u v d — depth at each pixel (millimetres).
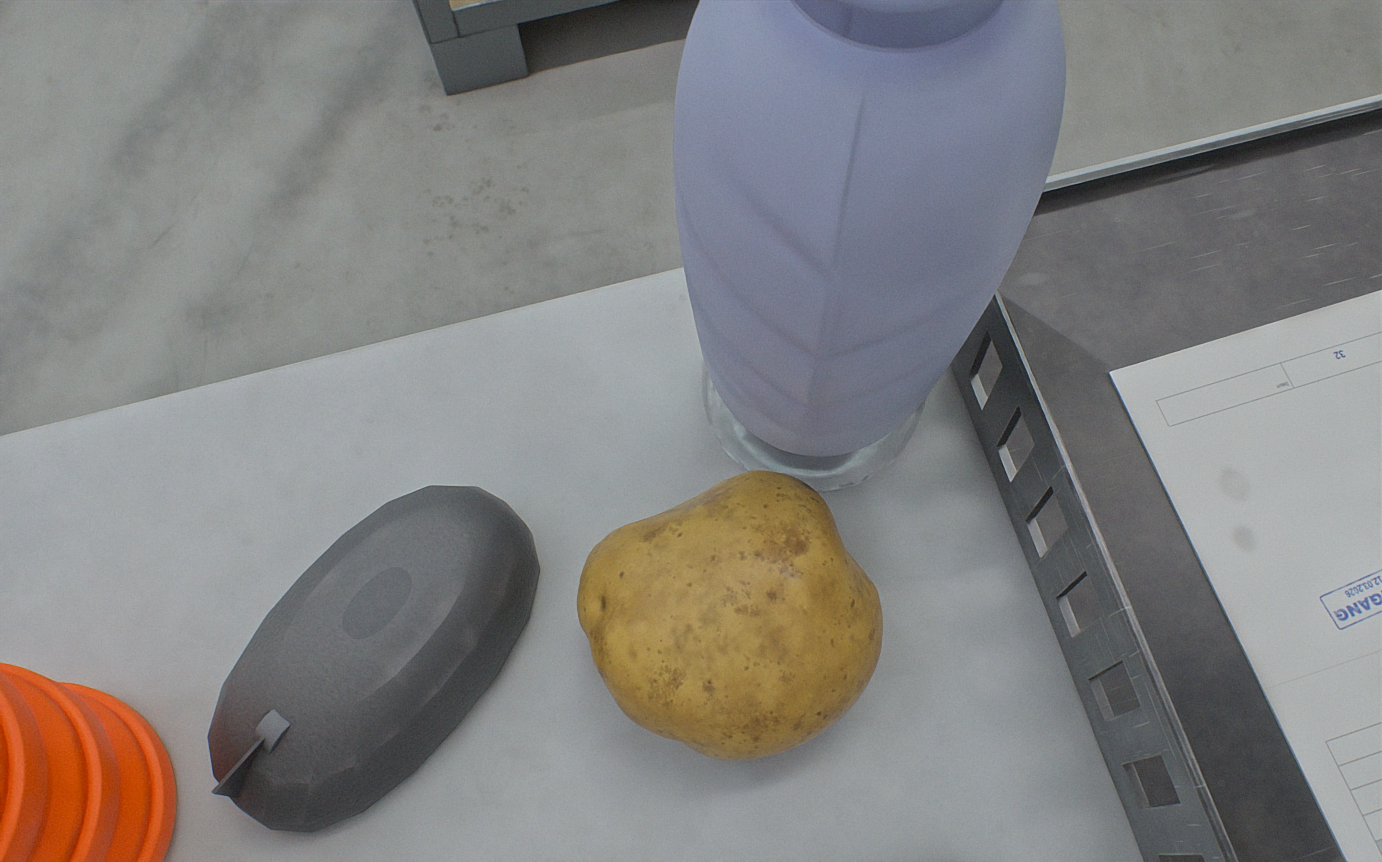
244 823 325
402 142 1450
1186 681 332
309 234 1405
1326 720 327
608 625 299
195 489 360
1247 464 354
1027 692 335
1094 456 357
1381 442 356
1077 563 301
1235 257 381
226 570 351
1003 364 315
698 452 363
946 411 367
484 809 325
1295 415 359
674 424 366
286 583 349
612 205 1415
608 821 324
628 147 1445
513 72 1466
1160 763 324
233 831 324
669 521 306
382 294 1375
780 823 323
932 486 358
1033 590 346
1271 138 390
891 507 356
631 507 356
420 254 1394
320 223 1410
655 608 290
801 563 290
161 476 361
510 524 328
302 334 1357
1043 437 299
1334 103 1458
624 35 1506
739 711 289
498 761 330
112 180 1435
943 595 346
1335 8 1510
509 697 336
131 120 1466
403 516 319
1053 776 327
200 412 369
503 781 328
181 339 1357
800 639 287
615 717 334
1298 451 355
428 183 1429
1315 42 1491
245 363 1345
